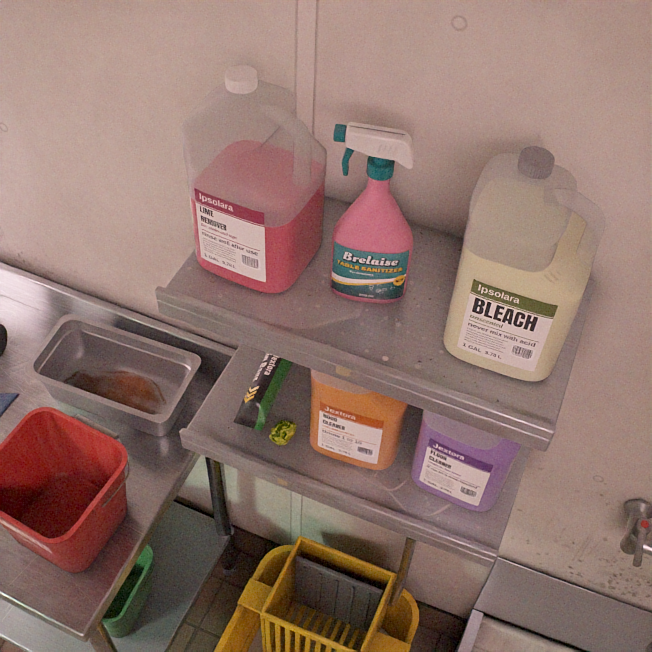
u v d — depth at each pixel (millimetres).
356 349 1089
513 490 1350
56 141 1465
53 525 1504
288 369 1464
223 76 1206
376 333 1108
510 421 1007
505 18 964
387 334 1107
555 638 2010
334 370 1082
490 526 1306
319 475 1361
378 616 1769
